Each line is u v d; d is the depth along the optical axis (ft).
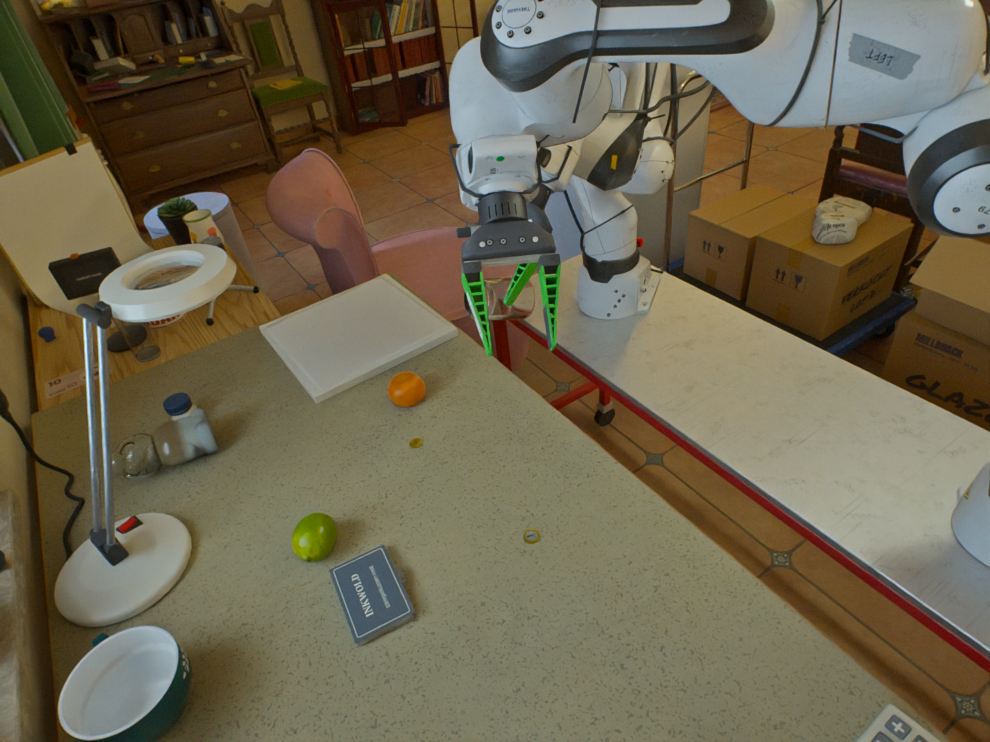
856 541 2.979
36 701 2.436
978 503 2.838
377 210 11.843
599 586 2.554
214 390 3.866
